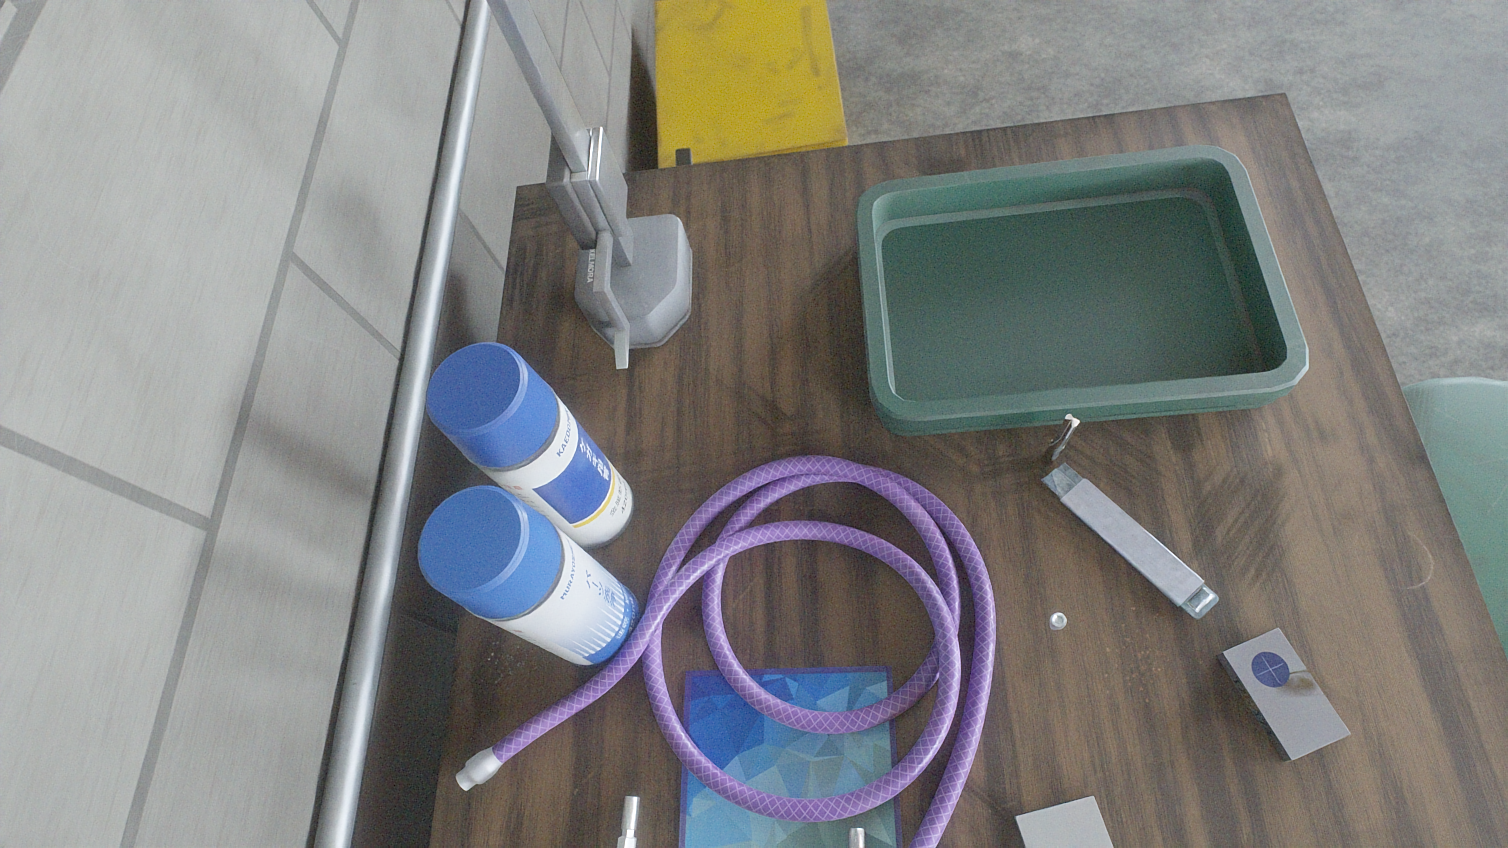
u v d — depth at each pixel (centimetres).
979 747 56.0
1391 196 160.7
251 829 52.0
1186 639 57.0
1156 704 55.6
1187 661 56.4
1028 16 193.6
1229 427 62.8
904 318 69.3
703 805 56.8
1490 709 52.8
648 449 68.9
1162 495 61.4
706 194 79.4
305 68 63.3
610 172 63.7
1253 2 185.9
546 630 50.6
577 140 59.2
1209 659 56.3
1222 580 58.3
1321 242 68.2
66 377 42.3
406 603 71.0
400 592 70.2
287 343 58.8
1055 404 60.0
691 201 79.3
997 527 62.1
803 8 159.9
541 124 112.1
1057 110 180.9
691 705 59.7
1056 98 182.3
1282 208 70.0
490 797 59.1
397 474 67.7
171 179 49.9
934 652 57.7
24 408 40.1
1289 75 176.1
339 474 63.4
